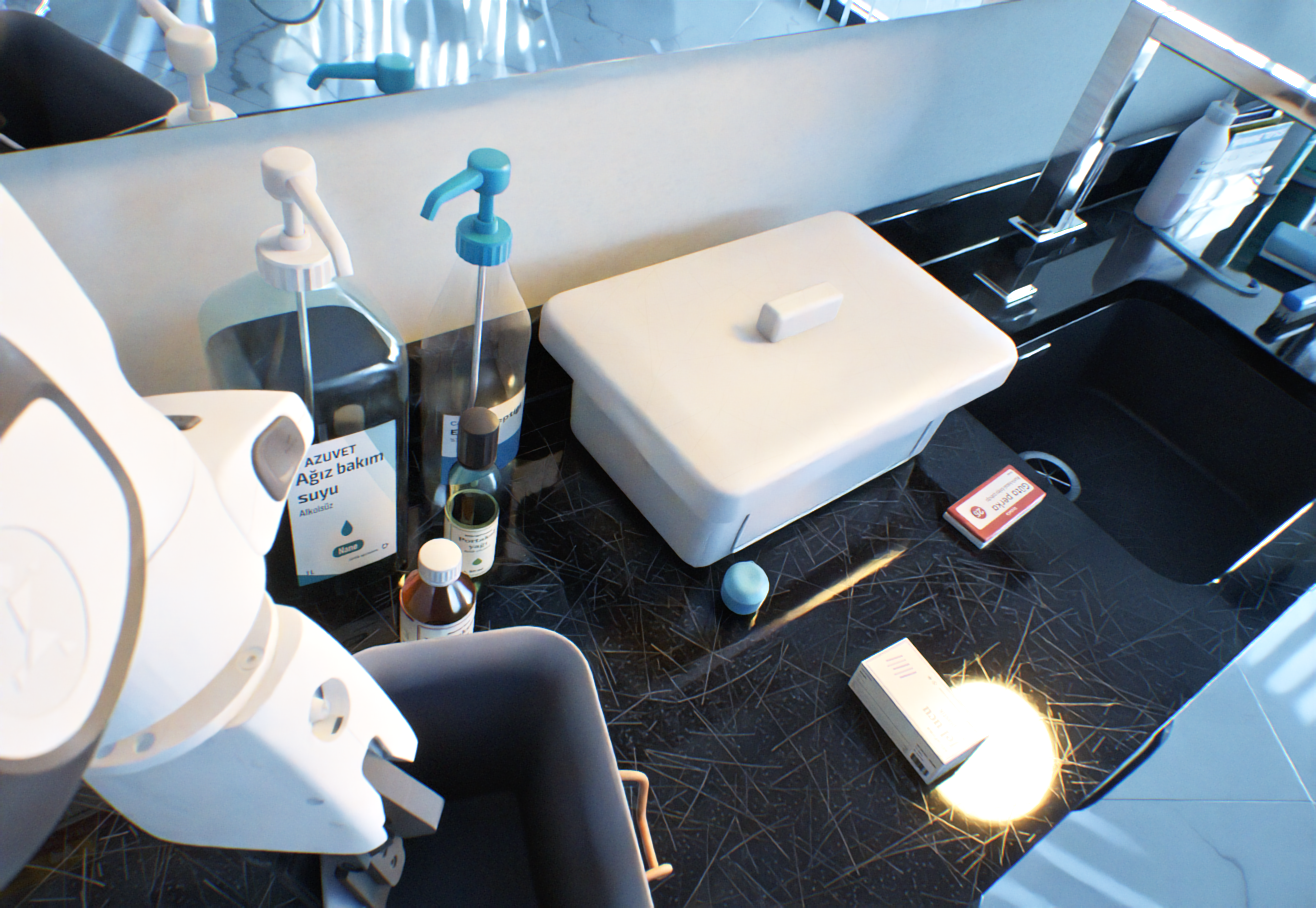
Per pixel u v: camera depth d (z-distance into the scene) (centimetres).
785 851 59.7
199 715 29.1
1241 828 171.2
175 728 28.9
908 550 78.9
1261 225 134.1
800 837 60.5
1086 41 102.7
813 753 64.6
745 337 71.9
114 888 51.1
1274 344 112.9
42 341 21.4
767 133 81.0
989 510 82.2
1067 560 81.8
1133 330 122.5
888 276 81.5
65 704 17.4
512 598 68.2
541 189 69.9
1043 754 68.2
